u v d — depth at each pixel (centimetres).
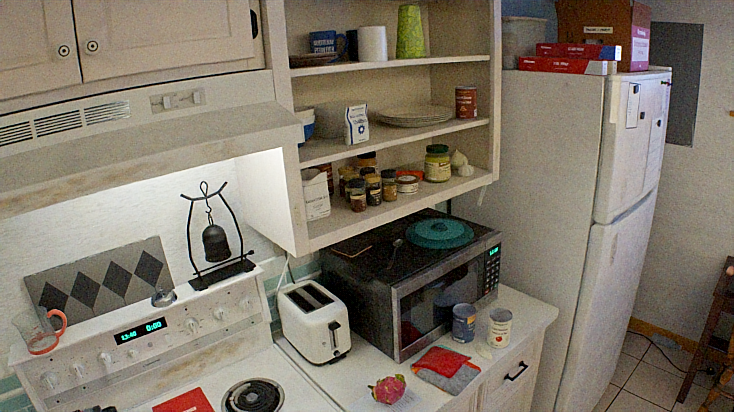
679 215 219.8
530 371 152.0
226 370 126.3
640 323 253.4
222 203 122.3
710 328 173.6
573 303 149.8
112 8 65.1
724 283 173.4
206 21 77.2
